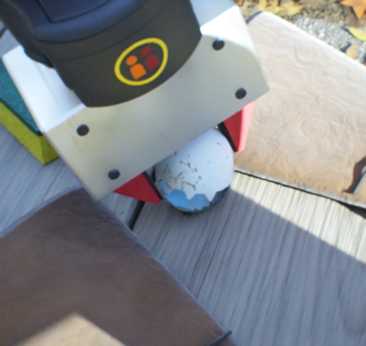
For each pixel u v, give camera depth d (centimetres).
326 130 55.8
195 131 47.8
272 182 56.2
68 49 36.3
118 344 45.9
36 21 36.2
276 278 51.3
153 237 53.5
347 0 200.9
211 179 51.5
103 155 45.9
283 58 60.3
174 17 37.5
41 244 50.0
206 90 46.1
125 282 48.5
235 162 55.4
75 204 52.2
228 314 49.7
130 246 50.3
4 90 57.6
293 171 54.4
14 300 47.6
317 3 200.1
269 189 55.8
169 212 54.8
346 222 53.9
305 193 55.5
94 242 50.2
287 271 51.6
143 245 50.9
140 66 37.8
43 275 48.7
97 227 51.1
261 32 62.1
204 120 47.5
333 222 53.9
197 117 47.1
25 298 47.7
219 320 49.5
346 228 53.6
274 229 53.7
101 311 47.2
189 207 54.6
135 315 47.1
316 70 59.6
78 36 35.7
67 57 36.7
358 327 49.0
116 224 51.6
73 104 43.3
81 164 45.7
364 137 55.4
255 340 48.6
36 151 57.2
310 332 48.8
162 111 45.7
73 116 43.3
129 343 45.9
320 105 57.2
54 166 57.5
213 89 46.3
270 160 54.9
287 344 48.4
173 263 52.2
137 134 46.0
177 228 53.9
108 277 48.7
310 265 51.8
